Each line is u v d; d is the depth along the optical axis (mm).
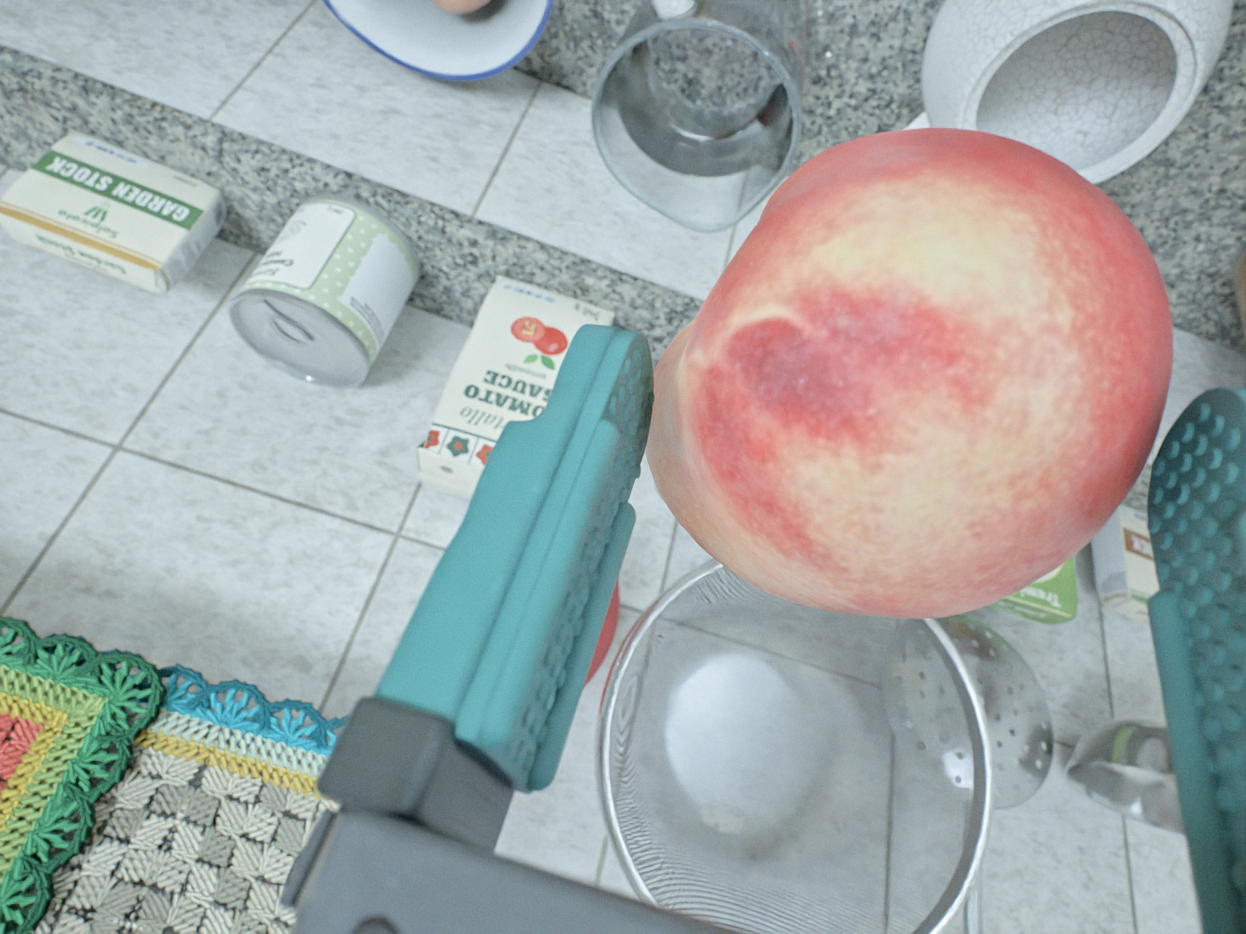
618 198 430
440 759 75
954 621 396
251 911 263
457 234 381
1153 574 427
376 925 58
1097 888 385
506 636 83
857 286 94
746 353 103
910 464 94
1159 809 398
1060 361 90
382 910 58
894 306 92
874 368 92
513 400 362
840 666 406
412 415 411
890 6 379
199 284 415
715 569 310
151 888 261
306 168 372
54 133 388
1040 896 375
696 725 366
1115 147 371
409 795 72
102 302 396
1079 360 91
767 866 349
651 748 355
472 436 348
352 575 363
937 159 101
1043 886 378
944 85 346
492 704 79
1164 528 105
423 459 349
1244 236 442
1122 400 94
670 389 131
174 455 368
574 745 352
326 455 388
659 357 431
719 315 110
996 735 363
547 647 95
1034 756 367
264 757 285
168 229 373
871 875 324
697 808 353
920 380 91
